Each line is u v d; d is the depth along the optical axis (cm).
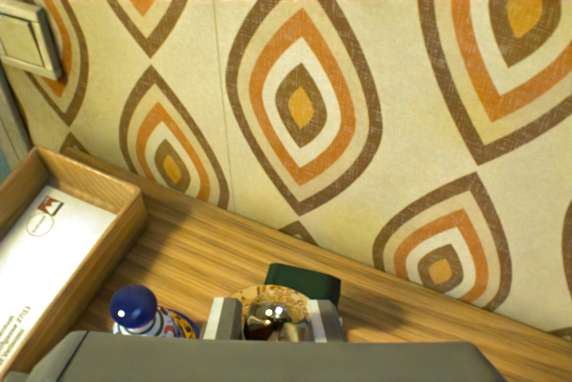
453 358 12.7
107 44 49.3
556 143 36.3
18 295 51.8
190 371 11.9
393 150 43.6
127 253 55.9
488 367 12.5
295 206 54.0
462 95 37.3
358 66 39.5
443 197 44.7
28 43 52.3
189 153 55.4
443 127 39.9
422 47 36.1
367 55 38.5
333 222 53.2
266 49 42.0
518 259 45.7
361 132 43.8
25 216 57.5
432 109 39.3
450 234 47.3
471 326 51.0
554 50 31.8
